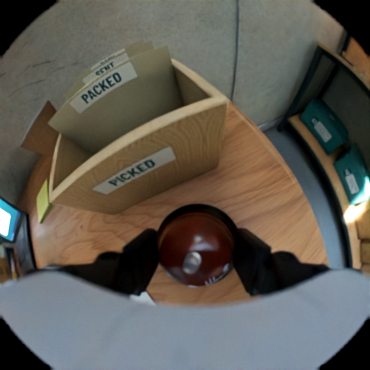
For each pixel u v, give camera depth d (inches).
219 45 9.17
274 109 27.67
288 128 35.75
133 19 3.79
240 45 9.26
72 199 2.77
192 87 2.80
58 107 7.58
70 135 3.42
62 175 2.92
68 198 2.63
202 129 2.67
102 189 3.10
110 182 3.00
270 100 23.26
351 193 16.10
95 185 2.81
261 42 8.44
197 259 2.54
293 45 7.46
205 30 6.88
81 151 4.25
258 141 5.31
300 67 12.85
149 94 3.72
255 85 17.58
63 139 3.21
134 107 3.96
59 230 5.85
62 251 5.39
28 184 9.16
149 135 2.24
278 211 4.35
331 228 23.32
